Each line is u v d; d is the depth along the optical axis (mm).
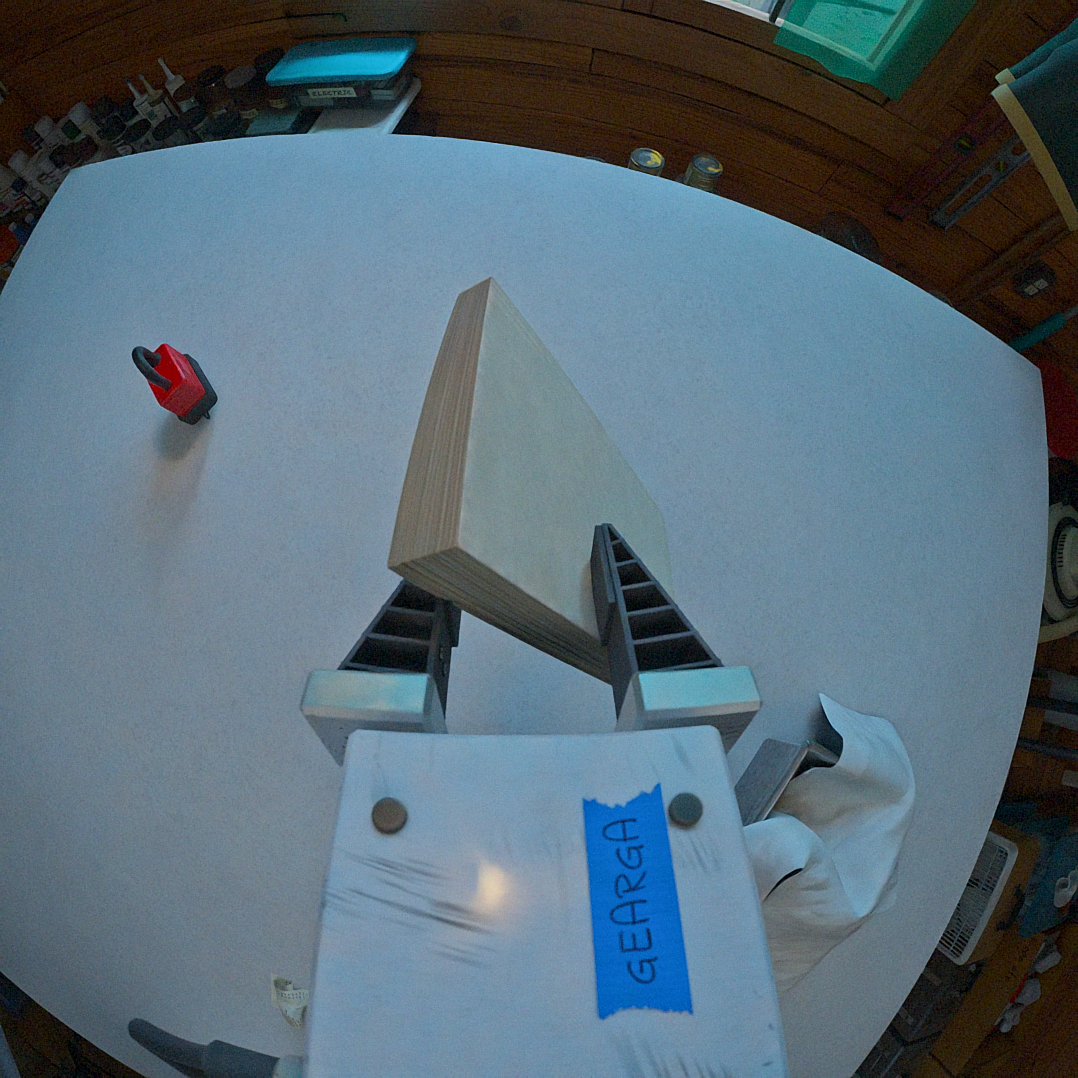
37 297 362
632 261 386
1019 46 288
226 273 371
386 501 361
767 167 886
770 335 387
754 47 576
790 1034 331
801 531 373
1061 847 789
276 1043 308
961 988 773
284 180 382
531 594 119
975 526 384
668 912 60
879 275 401
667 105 798
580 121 905
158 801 330
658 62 687
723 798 75
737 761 356
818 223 797
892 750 300
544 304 379
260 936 323
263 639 349
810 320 391
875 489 380
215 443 359
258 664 347
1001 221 684
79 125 702
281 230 377
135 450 355
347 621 353
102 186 377
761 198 994
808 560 372
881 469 382
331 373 367
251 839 333
